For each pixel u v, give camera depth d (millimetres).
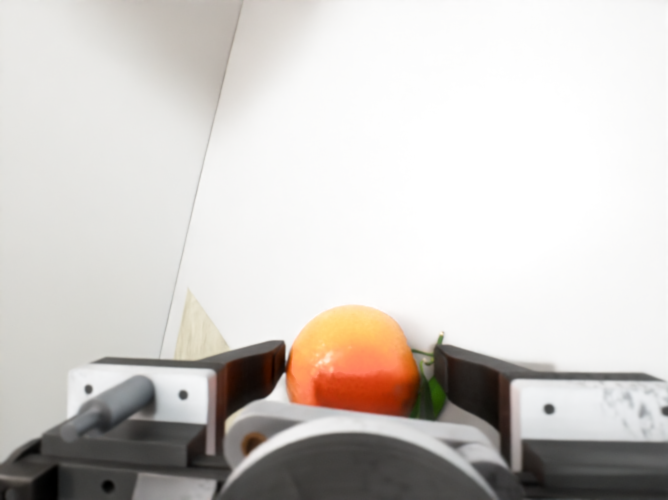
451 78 160
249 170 347
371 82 207
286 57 310
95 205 410
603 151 108
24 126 333
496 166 137
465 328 139
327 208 228
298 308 242
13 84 315
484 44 148
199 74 439
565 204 115
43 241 384
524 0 135
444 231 153
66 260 410
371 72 208
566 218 114
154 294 518
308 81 271
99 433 57
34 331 413
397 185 179
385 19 204
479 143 144
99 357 491
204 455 63
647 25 102
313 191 244
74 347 458
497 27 143
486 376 102
